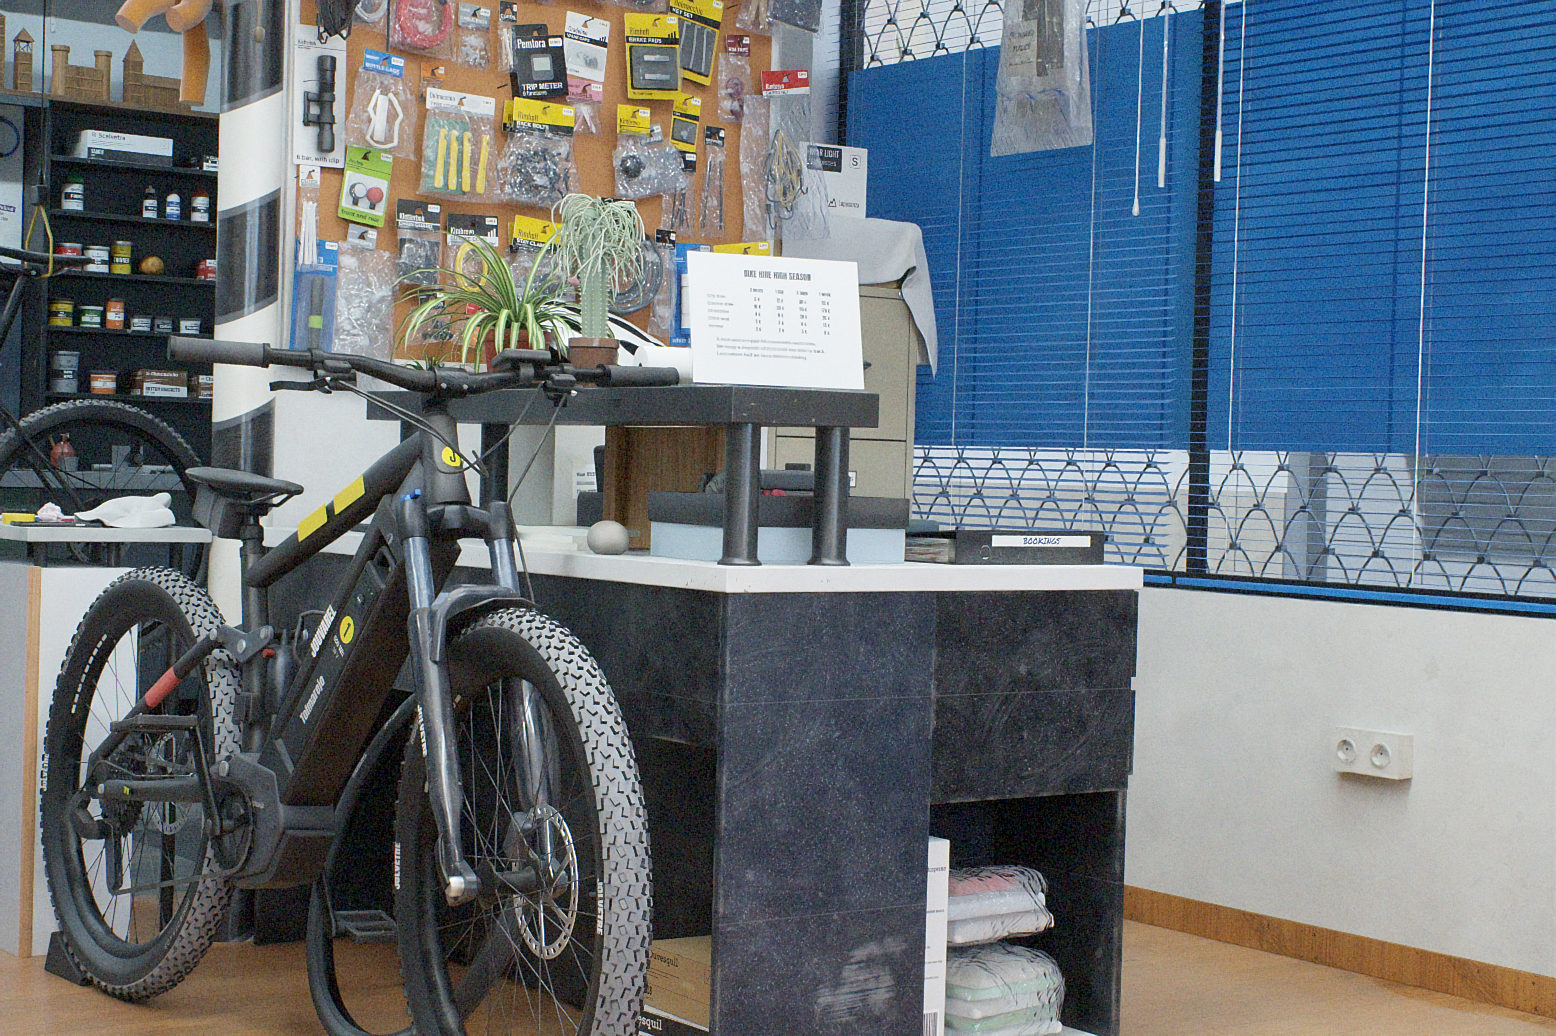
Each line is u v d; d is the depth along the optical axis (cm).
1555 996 435.5
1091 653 386.0
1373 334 483.4
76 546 612.7
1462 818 453.0
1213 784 502.3
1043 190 559.6
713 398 347.9
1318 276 494.7
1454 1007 442.5
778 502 361.7
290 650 383.9
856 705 358.4
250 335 466.8
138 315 811.8
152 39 827.5
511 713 340.8
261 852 375.4
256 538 395.1
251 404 467.2
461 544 402.7
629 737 409.7
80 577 453.9
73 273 793.8
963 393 569.6
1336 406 490.5
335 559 441.3
